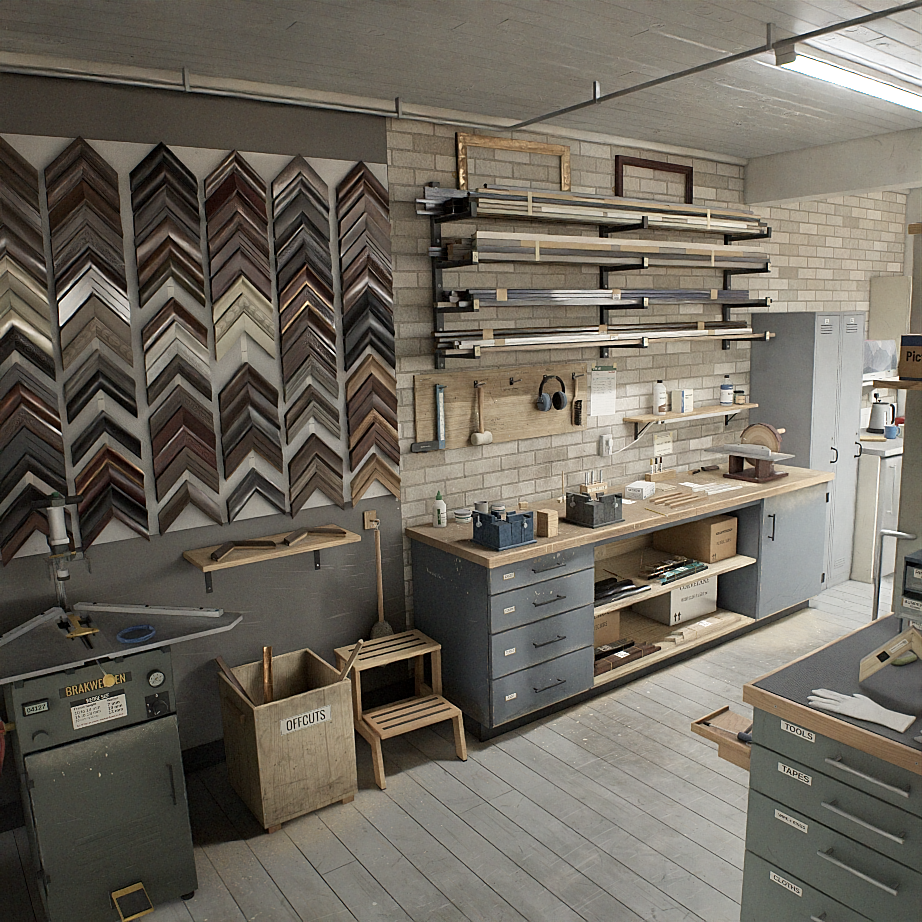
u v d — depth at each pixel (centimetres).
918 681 192.2
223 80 295.7
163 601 309.8
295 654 321.3
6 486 269.1
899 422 599.7
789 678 197.4
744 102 350.7
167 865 243.1
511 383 395.6
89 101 272.5
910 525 229.5
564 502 411.9
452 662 354.7
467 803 299.5
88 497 284.9
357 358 343.2
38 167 265.0
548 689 351.4
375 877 259.3
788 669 202.4
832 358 485.7
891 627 226.2
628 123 388.6
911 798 164.8
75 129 271.1
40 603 283.4
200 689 322.8
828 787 181.2
